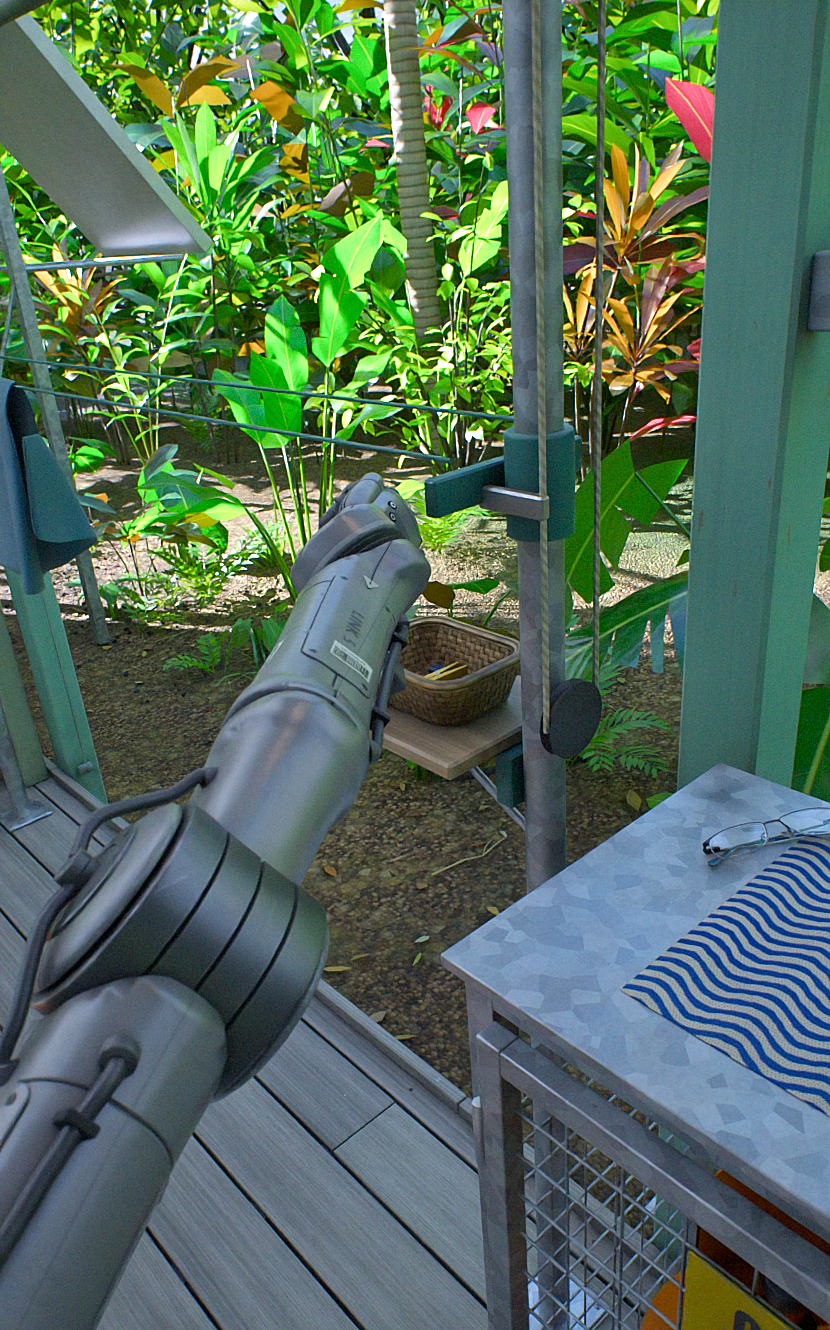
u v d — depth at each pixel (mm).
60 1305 274
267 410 3713
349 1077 1766
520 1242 839
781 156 765
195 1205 1560
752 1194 932
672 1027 675
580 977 725
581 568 2814
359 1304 1397
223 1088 346
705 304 854
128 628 4382
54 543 1622
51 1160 282
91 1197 290
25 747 2761
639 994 704
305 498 4229
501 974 735
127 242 4340
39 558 1680
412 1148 1622
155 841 349
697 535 942
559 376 796
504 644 1031
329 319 3701
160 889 335
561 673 913
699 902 789
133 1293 1439
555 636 892
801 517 904
